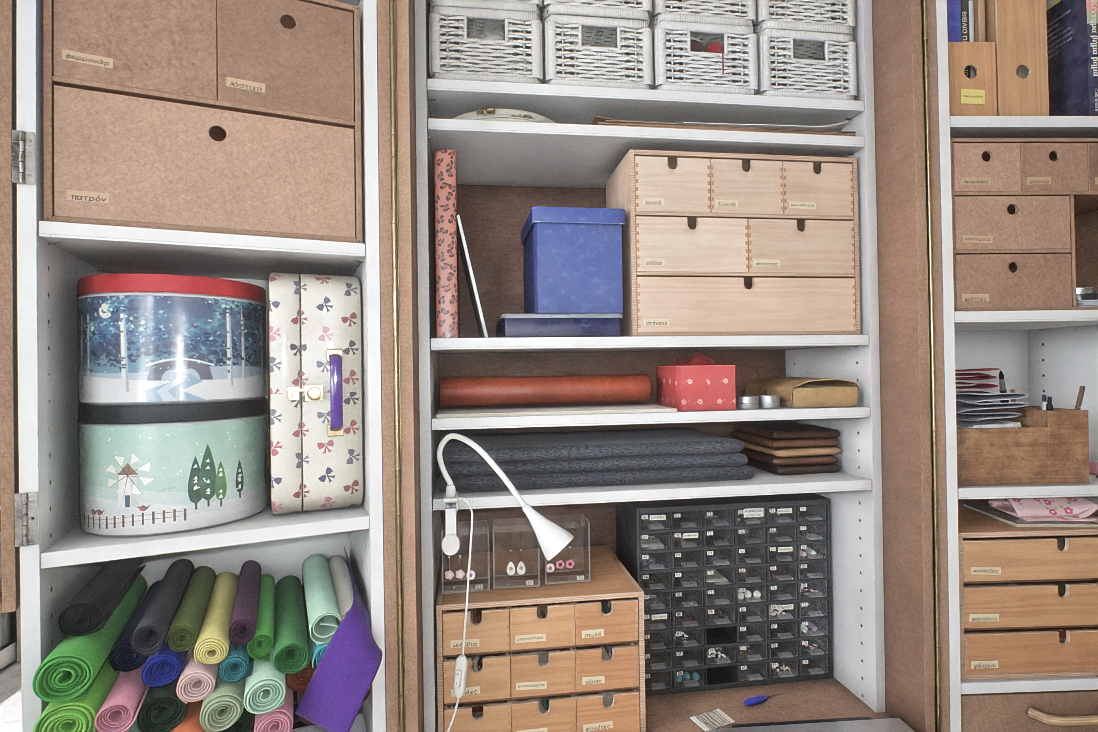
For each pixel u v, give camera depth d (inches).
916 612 37.28
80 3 26.98
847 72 40.76
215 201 29.21
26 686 25.58
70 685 25.49
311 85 31.16
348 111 31.94
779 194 40.07
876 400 40.27
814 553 45.16
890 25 38.82
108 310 28.34
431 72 36.86
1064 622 37.33
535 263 37.94
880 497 40.25
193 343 29.35
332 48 31.63
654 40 39.10
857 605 41.95
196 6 28.95
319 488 32.09
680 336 38.52
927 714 36.68
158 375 28.57
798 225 42.38
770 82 39.88
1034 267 37.47
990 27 38.19
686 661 43.18
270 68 30.33
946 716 36.79
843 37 40.66
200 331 29.57
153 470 28.41
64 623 26.70
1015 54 37.67
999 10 37.67
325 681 29.77
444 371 47.23
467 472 38.13
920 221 36.93
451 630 36.29
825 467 42.68
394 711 32.22
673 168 41.63
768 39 39.89
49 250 27.39
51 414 27.42
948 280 37.01
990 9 38.15
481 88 36.91
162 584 33.10
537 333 37.54
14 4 26.02
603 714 37.53
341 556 41.04
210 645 28.39
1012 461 37.68
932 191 37.03
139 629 27.57
